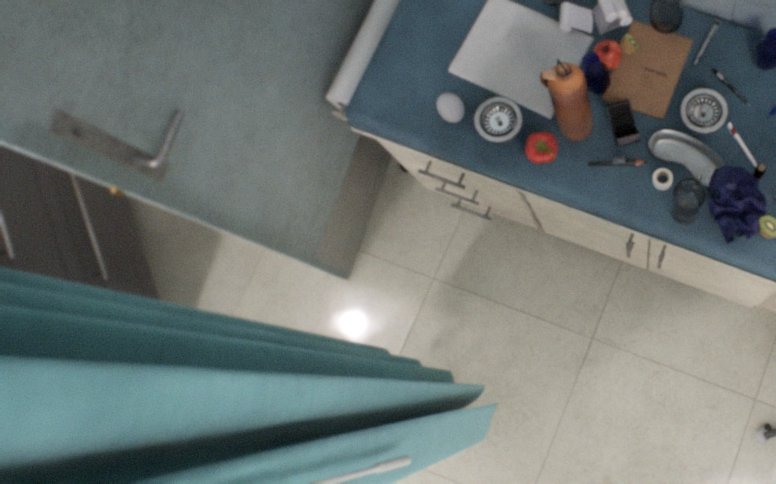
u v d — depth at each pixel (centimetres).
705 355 223.2
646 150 163.0
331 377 92.2
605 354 222.6
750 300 202.8
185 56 133.9
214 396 65.6
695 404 219.9
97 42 114.5
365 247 228.4
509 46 166.8
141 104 126.5
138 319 84.2
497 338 223.0
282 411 79.9
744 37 169.7
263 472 70.9
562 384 220.3
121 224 211.5
